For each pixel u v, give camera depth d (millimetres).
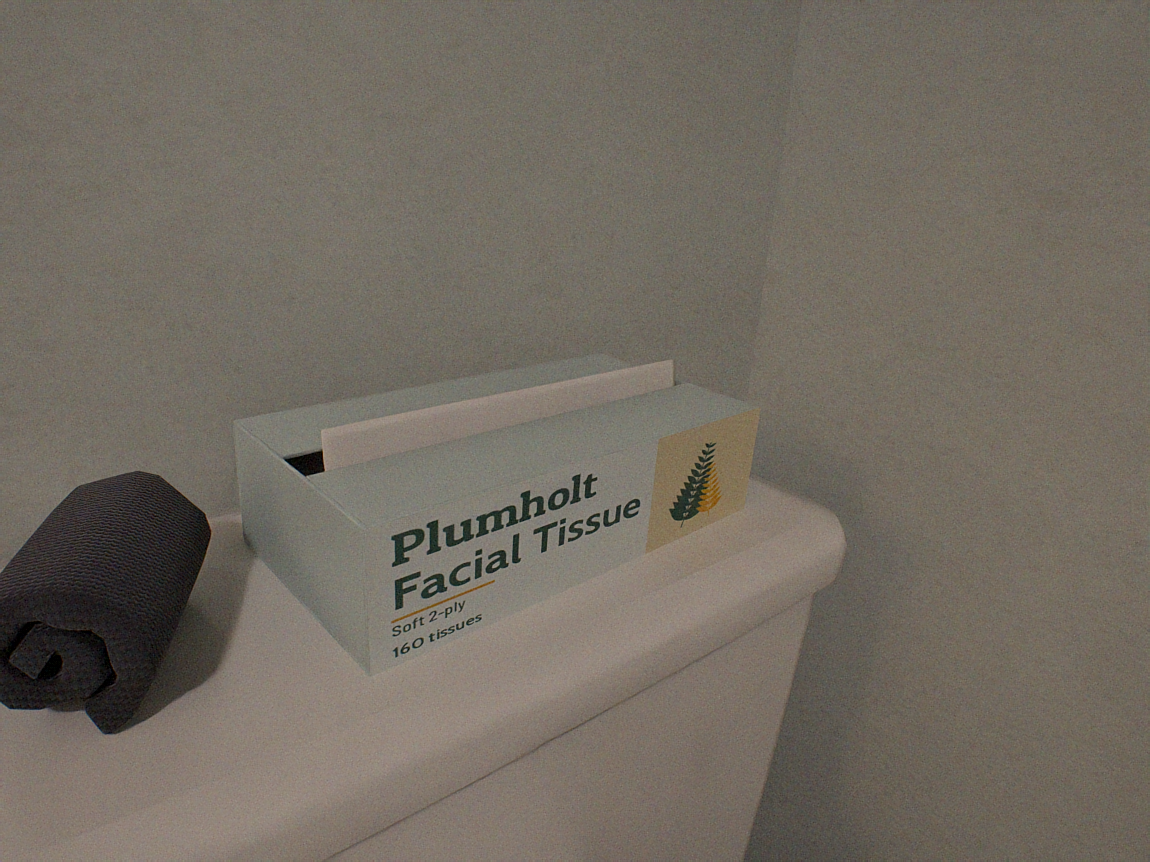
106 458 344
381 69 373
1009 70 459
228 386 373
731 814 441
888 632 600
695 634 321
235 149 340
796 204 600
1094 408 457
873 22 522
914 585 576
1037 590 503
